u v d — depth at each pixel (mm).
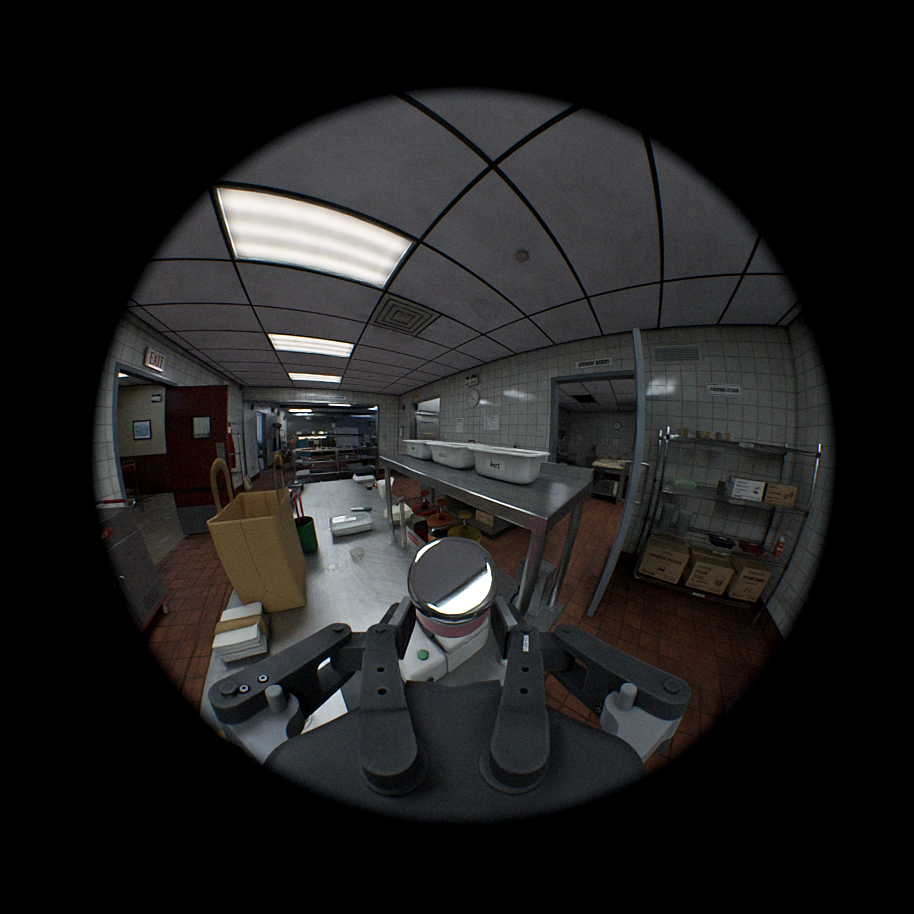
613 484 3492
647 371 1292
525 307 1384
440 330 1909
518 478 341
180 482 919
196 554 807
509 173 301
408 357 2708
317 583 438
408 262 892
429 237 698
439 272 1013
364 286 1070
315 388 4058
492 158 239
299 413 8265
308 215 369
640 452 819
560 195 360
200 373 1217
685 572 875
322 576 474
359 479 1600
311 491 1262
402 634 66
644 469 1412
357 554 635
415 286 1155
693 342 882
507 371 2628
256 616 209
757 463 551
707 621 507
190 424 994
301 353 2029
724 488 728
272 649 187
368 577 523
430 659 226
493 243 740
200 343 881
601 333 1528
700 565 734
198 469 1113
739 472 690
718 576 593
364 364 2865
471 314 1577
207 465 1206
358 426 10759
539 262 843
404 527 719
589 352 1720
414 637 270
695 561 782
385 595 459
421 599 78
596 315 1266
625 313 1103
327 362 2545
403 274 1006
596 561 1651
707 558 737
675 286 594
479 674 248
